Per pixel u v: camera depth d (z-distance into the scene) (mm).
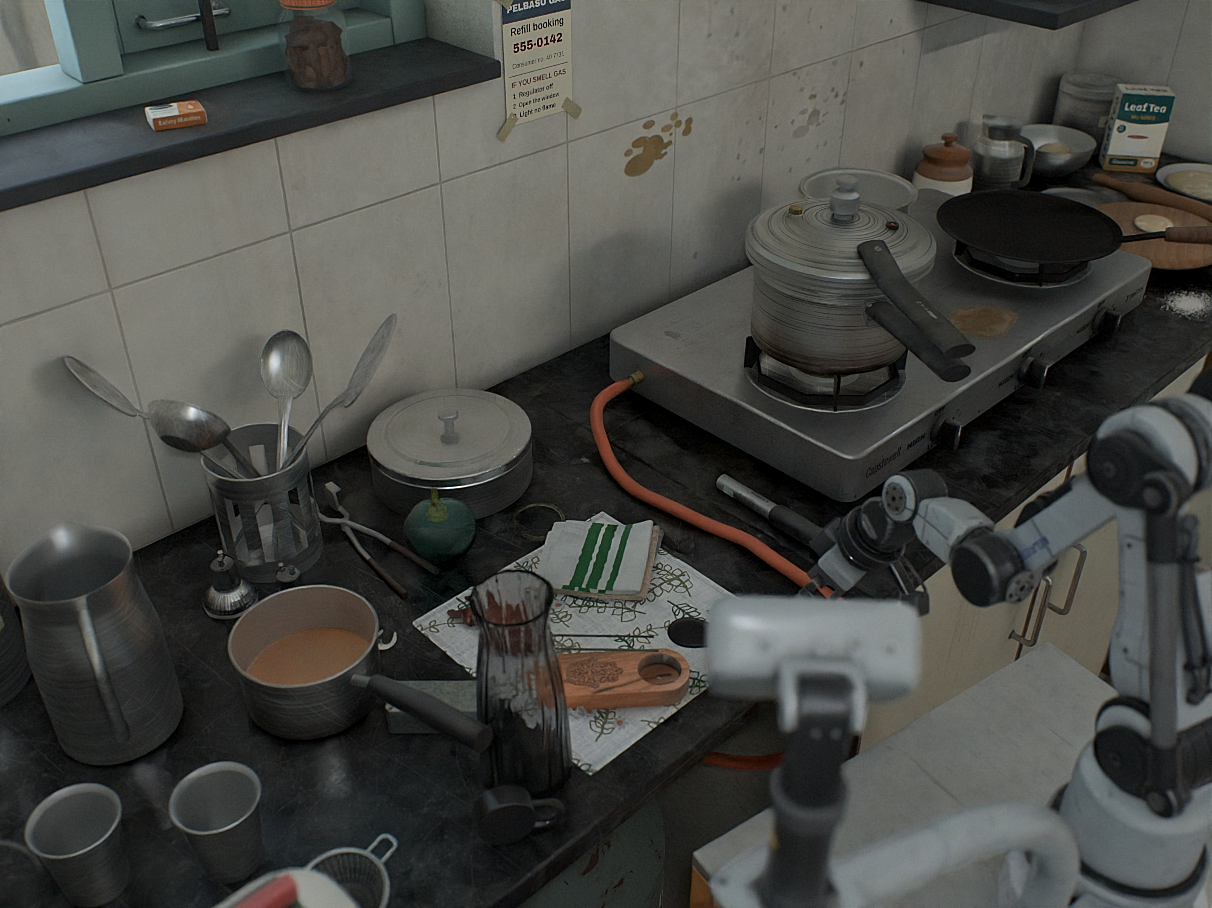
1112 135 2190
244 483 1161
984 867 923
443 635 1168
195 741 1054
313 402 1365
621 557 1247
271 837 969
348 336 1361
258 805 920
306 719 1037
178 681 1116
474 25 1345
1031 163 2044
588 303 1632
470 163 1381
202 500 1312
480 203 1418
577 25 1408
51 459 1163
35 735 1059
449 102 1324
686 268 1755
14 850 957
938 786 989
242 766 933
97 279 1120
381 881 935
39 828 897
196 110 1143
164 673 1032
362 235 1316
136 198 1114
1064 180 2185
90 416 1174
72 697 979
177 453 1264
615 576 1222
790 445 1338
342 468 1407
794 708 474
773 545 1289
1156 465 666
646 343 1488
